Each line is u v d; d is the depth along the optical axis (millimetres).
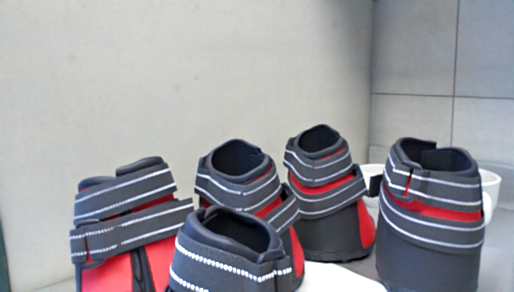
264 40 585
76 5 428
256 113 591
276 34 598
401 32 694
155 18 482
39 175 425
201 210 232
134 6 465
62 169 438
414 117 698
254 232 264
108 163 467
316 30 647
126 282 326
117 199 332
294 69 628
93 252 320
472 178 366
